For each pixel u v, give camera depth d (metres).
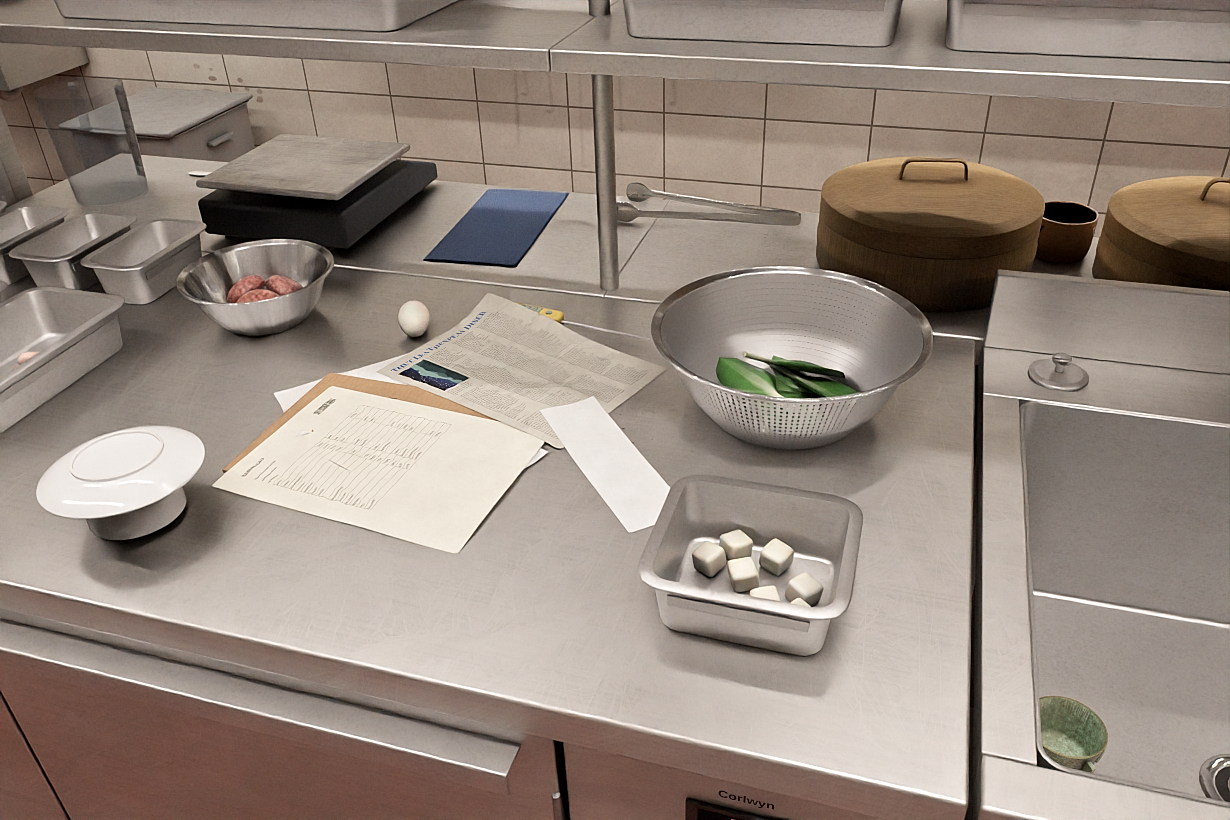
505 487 1.028
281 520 1.001
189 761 1.031
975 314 1.322
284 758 0.971
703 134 2.936
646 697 0.800
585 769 0.843
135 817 1.139
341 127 3.284
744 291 1.207
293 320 1.321
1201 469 1.127
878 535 0.957
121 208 1.731
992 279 1.305
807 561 0.926
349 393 1.191
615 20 1.184
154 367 1.266
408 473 1.053
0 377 1.126
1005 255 1.294
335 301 1.407
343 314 1.373
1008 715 0.775
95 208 1.734
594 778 0.846
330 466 1.061
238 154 3.211
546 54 1.080
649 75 1.059
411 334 1.294
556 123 3.053
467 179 3.249
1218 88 0.911
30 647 0.953
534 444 1.091
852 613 0.871
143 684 0.911
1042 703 1.058
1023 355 1.230
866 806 0.744
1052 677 1.162
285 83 3.257
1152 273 1.250
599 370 1.226
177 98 3.186
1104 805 0.708
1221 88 0.910
